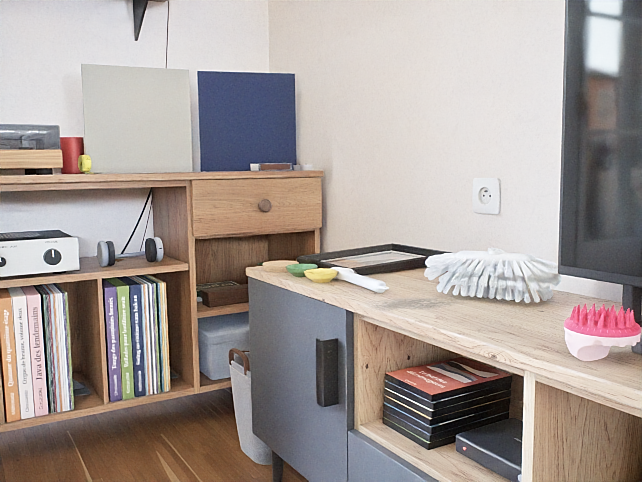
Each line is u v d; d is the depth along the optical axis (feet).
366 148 5.885
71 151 6.106
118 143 6.121
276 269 4.738
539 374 2.516
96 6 6.455
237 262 7.302
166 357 5.859
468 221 4.791
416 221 5.328
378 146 5.719
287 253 7.056
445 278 3.626
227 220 5.920
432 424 3.476
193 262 5.856
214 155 6.579
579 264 3.167
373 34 5.664
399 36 5.348
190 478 5.279
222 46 7.182
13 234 5.706
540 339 2.807
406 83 5.312
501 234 4.512
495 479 3.148
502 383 3.719
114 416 6.637
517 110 4.305
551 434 2.725
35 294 5.259
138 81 6.150
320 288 4.075
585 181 3.104
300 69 6.854
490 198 4.572
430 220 5.171
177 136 6.374
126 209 6.800
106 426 6.378
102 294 5.498
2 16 6.030
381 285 3.865
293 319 4.362
